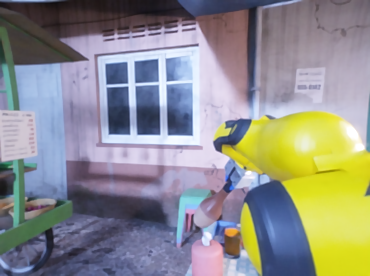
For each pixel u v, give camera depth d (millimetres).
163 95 2831
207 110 2602
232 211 2600
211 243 908
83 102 3111
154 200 2893
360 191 206
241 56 2449
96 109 3058
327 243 190
